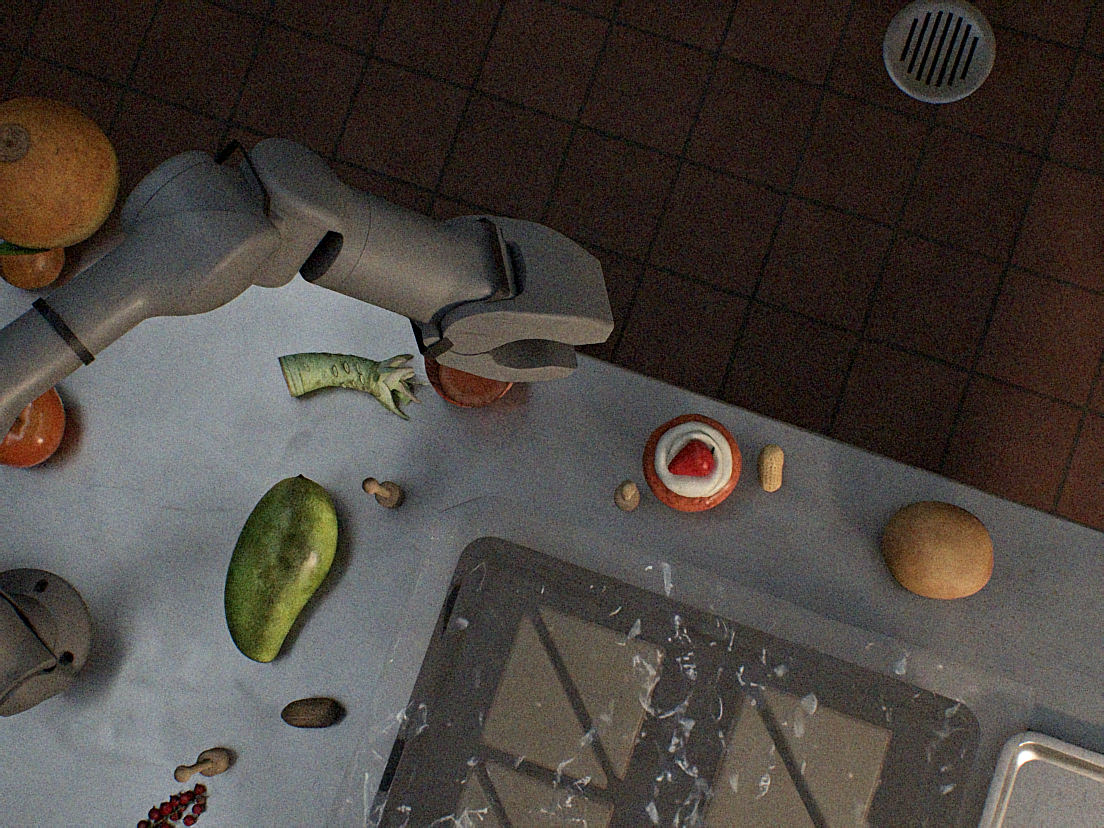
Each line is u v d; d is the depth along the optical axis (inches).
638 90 91.49
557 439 53.63
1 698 48.59
